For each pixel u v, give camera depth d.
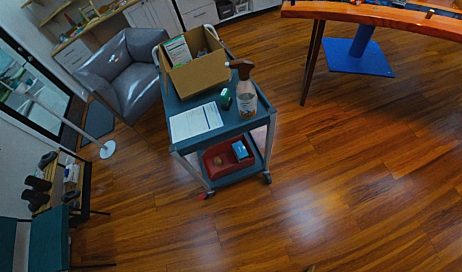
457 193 0.680
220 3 2.068
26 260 0.963
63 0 1.612
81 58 1.944
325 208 0.950
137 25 1.868
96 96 0.971
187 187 1.277
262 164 1.020
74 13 1.798
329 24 1.661
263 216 1.044
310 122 1.214
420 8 0.482
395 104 1.052
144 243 1.181
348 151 1.041
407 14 0.486
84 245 1.313
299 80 1.410
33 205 1.073
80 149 1.888
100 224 1.356
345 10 0.591
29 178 1.008
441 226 0.659
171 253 1.100
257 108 0.602
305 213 0.976
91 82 1.019
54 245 0.848
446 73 0.984
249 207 1.093
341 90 1.248
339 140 1.091
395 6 0.527
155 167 1.438
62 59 1.882
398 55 1.218
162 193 1.315
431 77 1.024
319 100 1.269
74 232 1.402
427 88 1.003
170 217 1.214
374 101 1.120
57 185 1.499
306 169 1.084
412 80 1.077
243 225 1.056
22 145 1.239
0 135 1.055
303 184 1.051
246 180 1.175
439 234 0.649
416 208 0.756
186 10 1.835
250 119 0.591
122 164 1.566
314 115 1.228
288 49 1.628
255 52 1.737
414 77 1.080
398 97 1.065
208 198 1.161
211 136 0.577
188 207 1.209
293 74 1.459
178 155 0.619
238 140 1.052
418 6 0.491
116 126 1.843
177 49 0.737
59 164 1.545
